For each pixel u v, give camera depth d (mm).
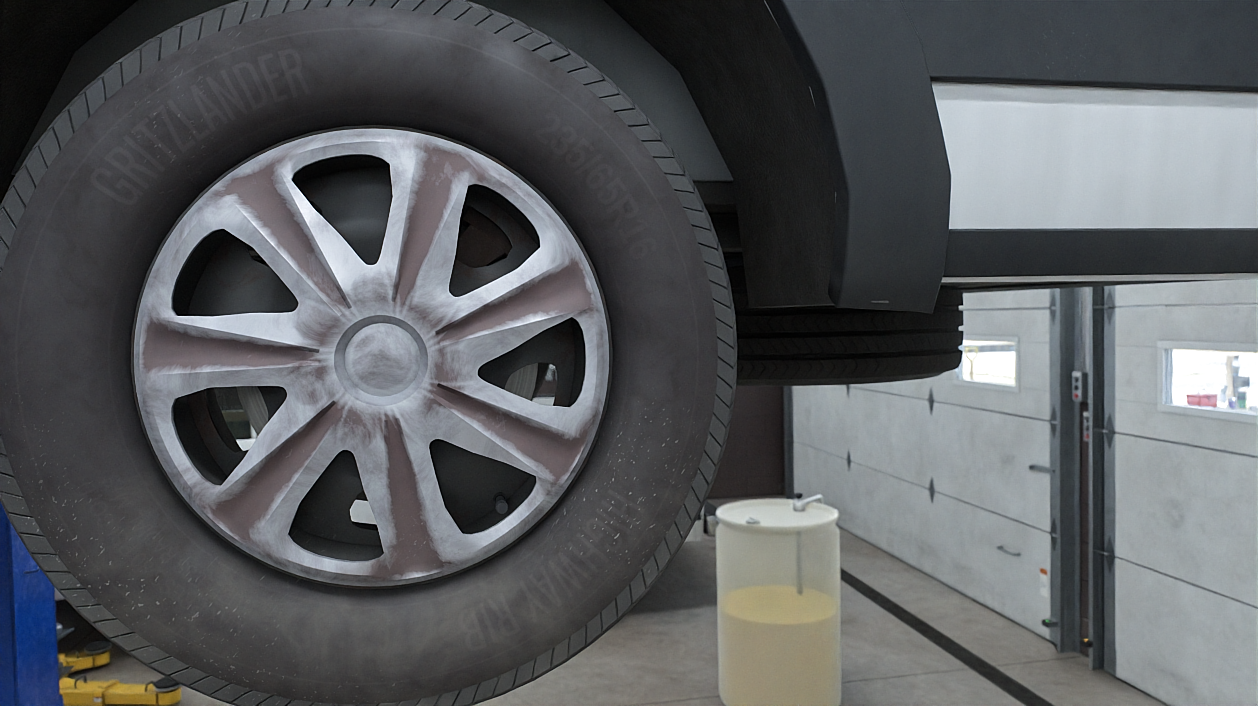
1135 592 4161
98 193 756
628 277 855
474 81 814
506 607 838
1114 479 4272
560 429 846
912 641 4846
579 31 1210
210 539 808
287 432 791
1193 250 963
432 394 814
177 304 822
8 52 965
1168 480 3947
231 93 774
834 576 3996
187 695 4345
